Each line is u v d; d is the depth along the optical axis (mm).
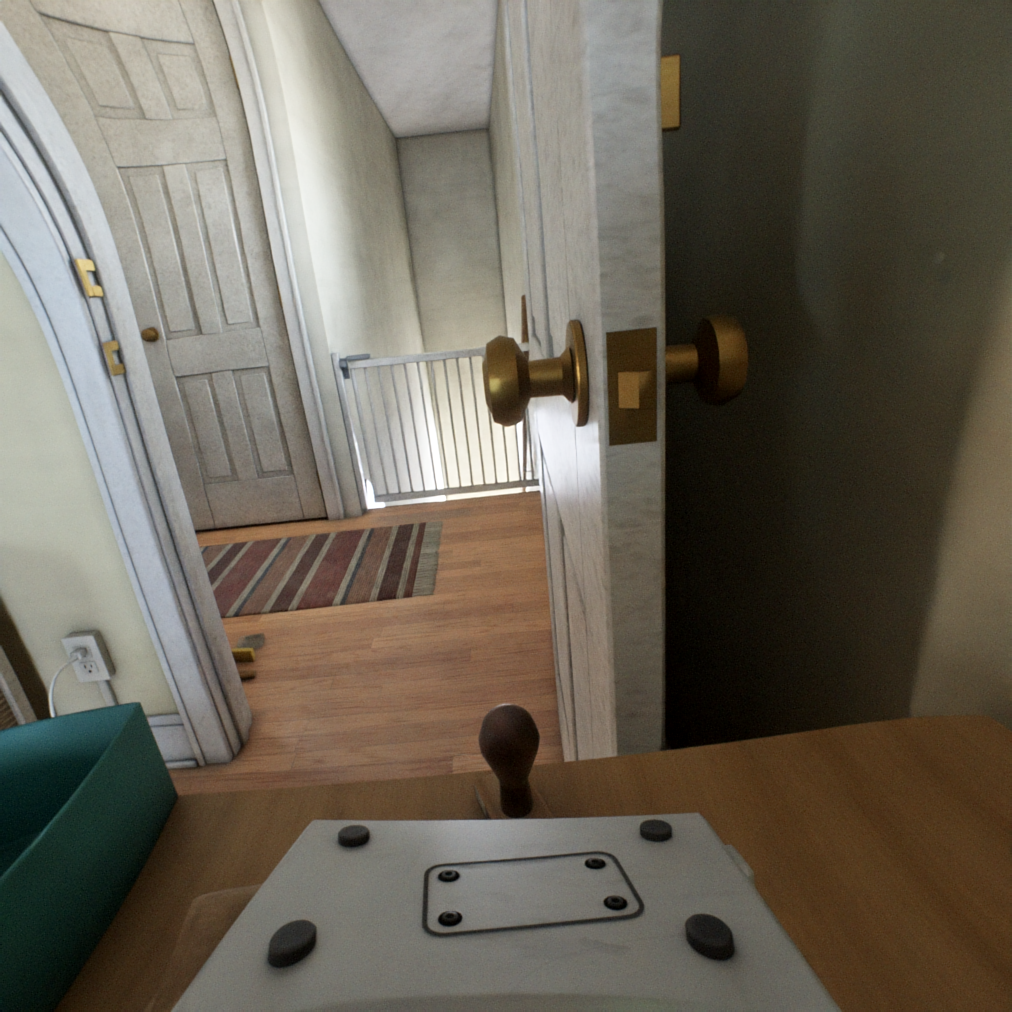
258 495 2735
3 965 201
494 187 5929
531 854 103
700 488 791
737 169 573
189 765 1329
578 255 313
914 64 358
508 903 88
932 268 340
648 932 80
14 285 995
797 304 496
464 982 72
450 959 76
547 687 1495
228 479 2711
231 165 2261
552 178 431
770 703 633
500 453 6895
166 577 1175
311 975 75
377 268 3971
